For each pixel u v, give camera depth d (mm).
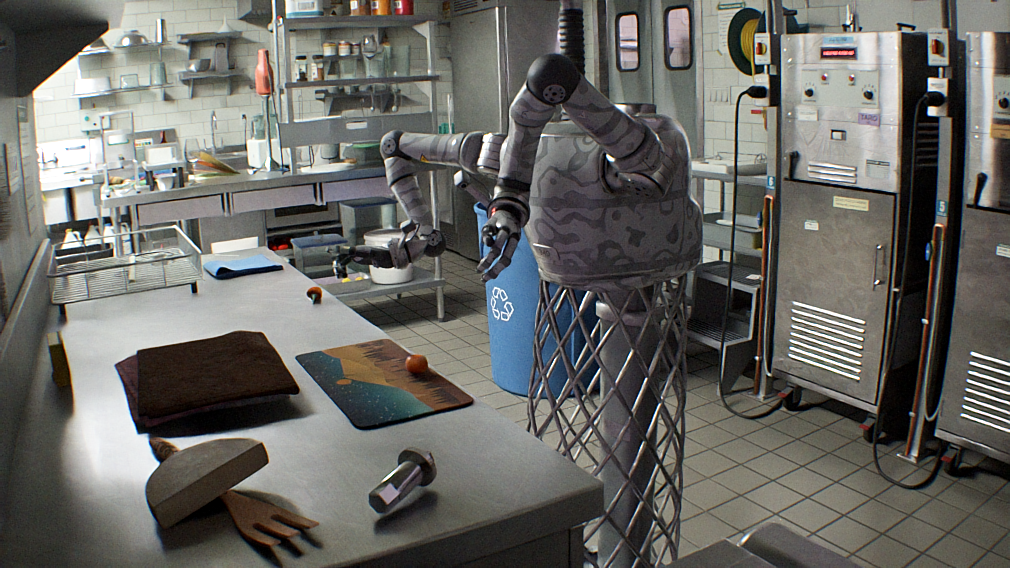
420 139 1507
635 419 1372
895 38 2180
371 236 4146
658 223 1303
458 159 1474
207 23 5636
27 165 1490
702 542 2071
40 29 1367
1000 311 1980
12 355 896
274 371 987
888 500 2168
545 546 714
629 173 1155
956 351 2139
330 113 6304
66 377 996
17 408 857
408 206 1526
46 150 5136
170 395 903
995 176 1949
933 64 2105
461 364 3627
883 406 2465
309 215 5743
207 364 1017
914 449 2415
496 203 1141
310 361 1090
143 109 5520
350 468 772
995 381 2009
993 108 1915
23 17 1176
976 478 2206
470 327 4196
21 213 1331
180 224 5756
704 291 3480
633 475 1519
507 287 3113
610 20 5056
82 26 1443
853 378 2527
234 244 3693
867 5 3225
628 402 1489
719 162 3983
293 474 758
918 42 2215
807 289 2677
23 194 1392
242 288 1549
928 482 2236
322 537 642
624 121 1099
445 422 883
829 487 2299
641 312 1434
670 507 2278
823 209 2560
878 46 2245
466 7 5231
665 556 2019
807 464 2472
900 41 2164
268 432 860
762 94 2745
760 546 608
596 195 1231
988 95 1922
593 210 1250
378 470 768
